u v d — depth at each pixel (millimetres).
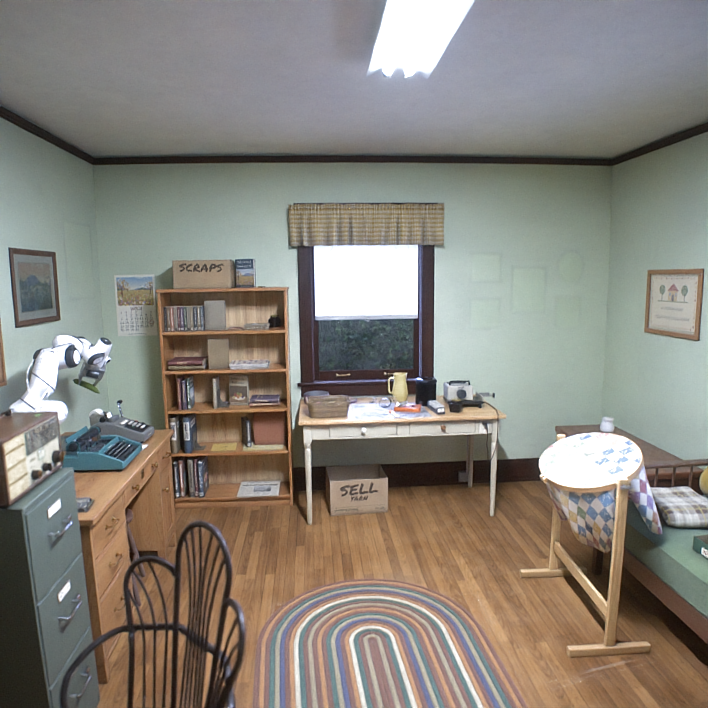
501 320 4316
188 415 4043
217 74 2419
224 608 1483
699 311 3262
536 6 1815
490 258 4240
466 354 4335
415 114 3081
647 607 2715
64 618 1820
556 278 4300
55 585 1809
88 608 2076
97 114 2943
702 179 3213
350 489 3883
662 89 2623
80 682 1957
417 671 2306
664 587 2407
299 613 2736
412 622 2653
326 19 1912
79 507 2164
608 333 4352
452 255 4215
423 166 4104
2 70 2261
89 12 1799
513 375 4388
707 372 3228
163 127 3246
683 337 3414
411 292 4247
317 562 3251
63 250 3443
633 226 3958
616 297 4220
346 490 3879
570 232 4255
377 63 2167
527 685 2210
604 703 2092
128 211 3997
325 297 4205
